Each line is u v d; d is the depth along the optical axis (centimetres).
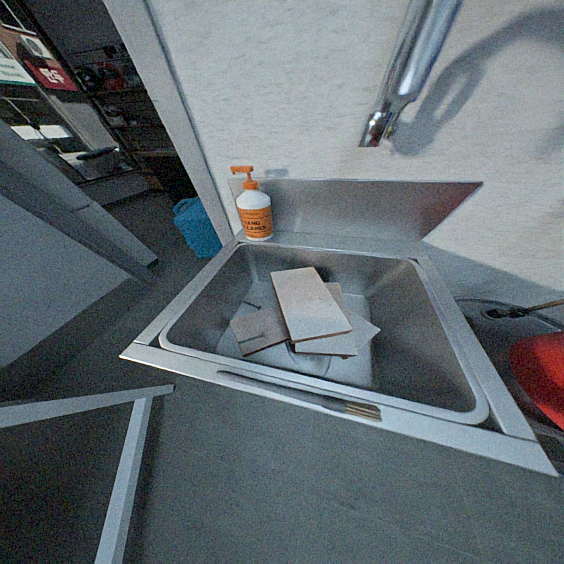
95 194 270.3
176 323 28.5
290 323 34.4
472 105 23.0
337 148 30.4
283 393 19.1
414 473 63.8
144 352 24.3
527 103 22.0
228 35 22.2
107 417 79.3
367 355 43.2
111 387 88.5
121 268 117.2
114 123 250.9
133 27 22.8
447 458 66.3
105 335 111.0
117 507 48.4
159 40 23.4
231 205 47.0
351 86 23.8
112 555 43.0
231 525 56.8
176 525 57.2
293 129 29.4
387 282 45.9
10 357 76.5
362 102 24.9
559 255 39.6
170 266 163.7
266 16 20.4
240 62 24.0
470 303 46.8
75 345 98.6
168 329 27.1
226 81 25.9
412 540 53.7
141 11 21.5
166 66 25.3
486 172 29.0
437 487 61.2
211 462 67.6
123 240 132.3
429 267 35.8
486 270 48.4
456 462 65.4
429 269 35.3
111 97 245.0
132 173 311.6
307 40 21.3
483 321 42.6
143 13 21.6
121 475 52.9
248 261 52.3
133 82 205.1
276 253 46.7
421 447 68.7
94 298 102.1
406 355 32.2
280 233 48.9
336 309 36.6
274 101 26.8
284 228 48.8
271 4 19.7
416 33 8.7
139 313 123.3
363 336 39.4
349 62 22.1
